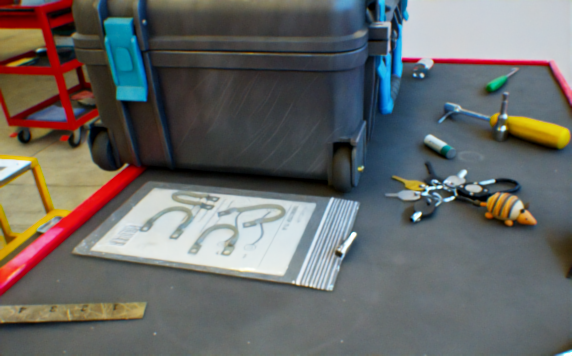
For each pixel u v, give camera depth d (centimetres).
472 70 98.1
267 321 41.2
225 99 56.7
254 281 45.7
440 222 52.6
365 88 59.6
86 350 39.4
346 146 56.7
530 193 56.8
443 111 80.0
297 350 38.4
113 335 40.7
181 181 63.4
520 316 40.3
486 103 82.1
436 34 143.7
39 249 50.4
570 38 136.1
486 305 41.6
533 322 39.7
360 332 39.7
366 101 60.3
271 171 59.9
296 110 55.1
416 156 66.4
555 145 64.8
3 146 341.7
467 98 84.6
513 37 139.3
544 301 41.7
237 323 41.2
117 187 61.5
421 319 40.6
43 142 344.5
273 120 56.5
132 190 62.0
